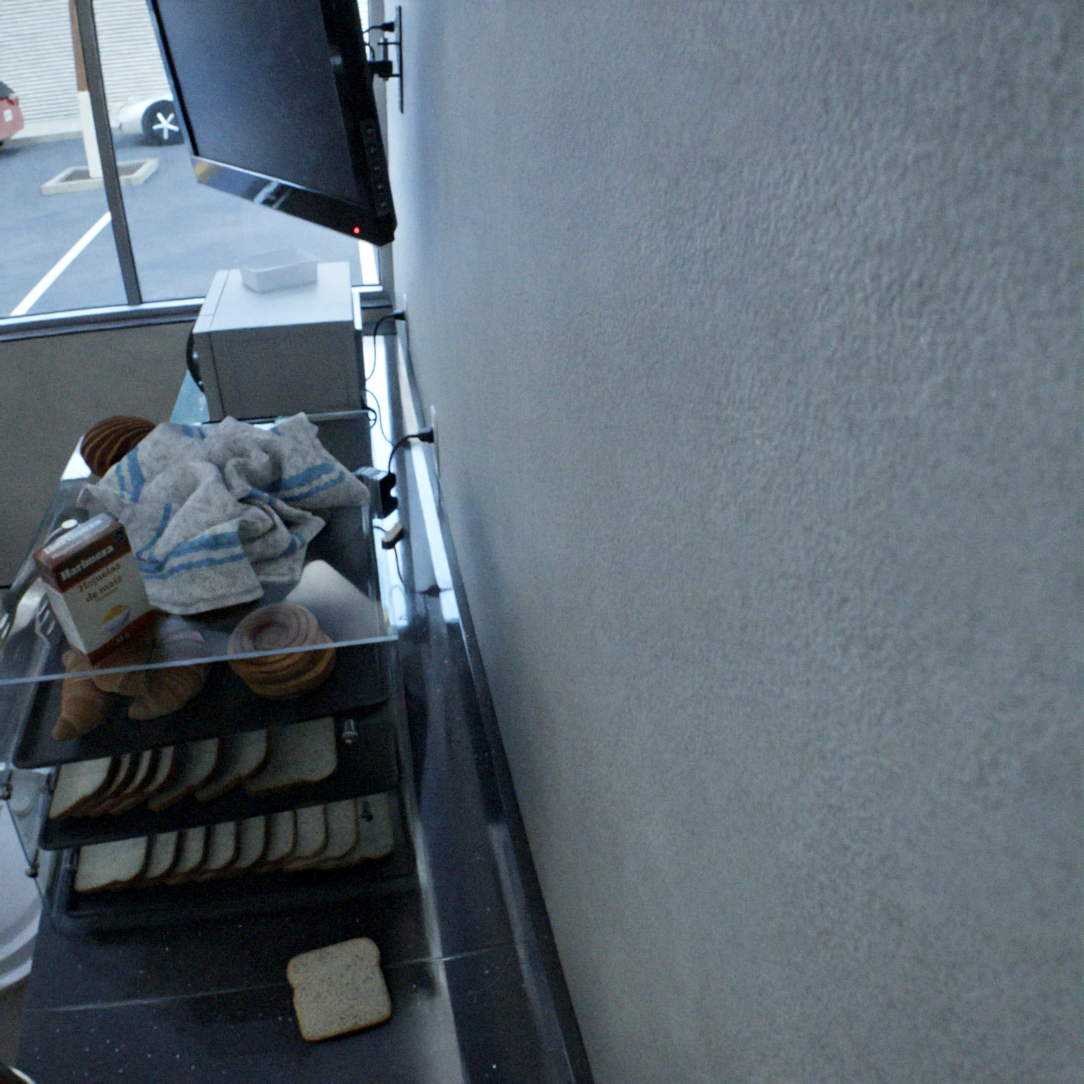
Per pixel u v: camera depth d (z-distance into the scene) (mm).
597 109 388
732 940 334
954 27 151
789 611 261
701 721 347
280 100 1207
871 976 226
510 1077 768
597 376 443
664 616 380
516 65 549
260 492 744
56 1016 758
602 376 434
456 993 840
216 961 841
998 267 154
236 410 1791
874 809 221
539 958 795
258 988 822
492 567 933
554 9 439
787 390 246
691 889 380
